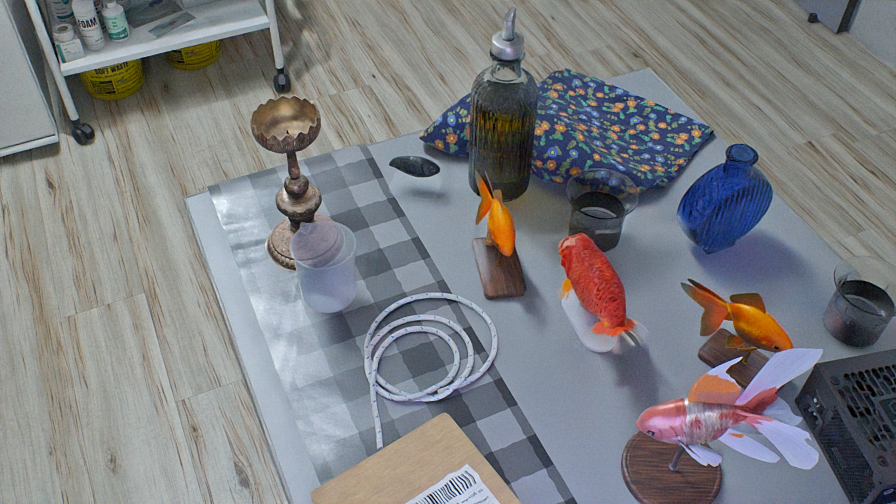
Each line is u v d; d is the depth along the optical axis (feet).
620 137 3.536
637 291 3.012
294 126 2.826
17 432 5.751
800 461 2.183
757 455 2.341
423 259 3.099
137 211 7.178
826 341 2.872
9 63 6.871
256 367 2.779
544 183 3.379
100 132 7.862
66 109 8.085
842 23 8.940
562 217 3.254
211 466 5.604
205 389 6.004
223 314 2.923
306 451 2.577
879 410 2.445
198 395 5.970
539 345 2.851
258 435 5.764
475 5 9.359
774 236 3.199
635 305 2.970
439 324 2.902
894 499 2.389
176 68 8.534
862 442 2.374
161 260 6.811
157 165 7.565
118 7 7.323
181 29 7.639
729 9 9.376
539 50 8.800
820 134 7.954
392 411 2.671
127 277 6.688
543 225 3.224
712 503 2.476
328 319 2.911
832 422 2.570
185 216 7.144
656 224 3.234
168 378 6.062
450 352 2.825
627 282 3.040
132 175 7.475
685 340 2.870
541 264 3.093
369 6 9.324
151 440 5.727
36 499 5.426
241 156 7.655
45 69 8.512
